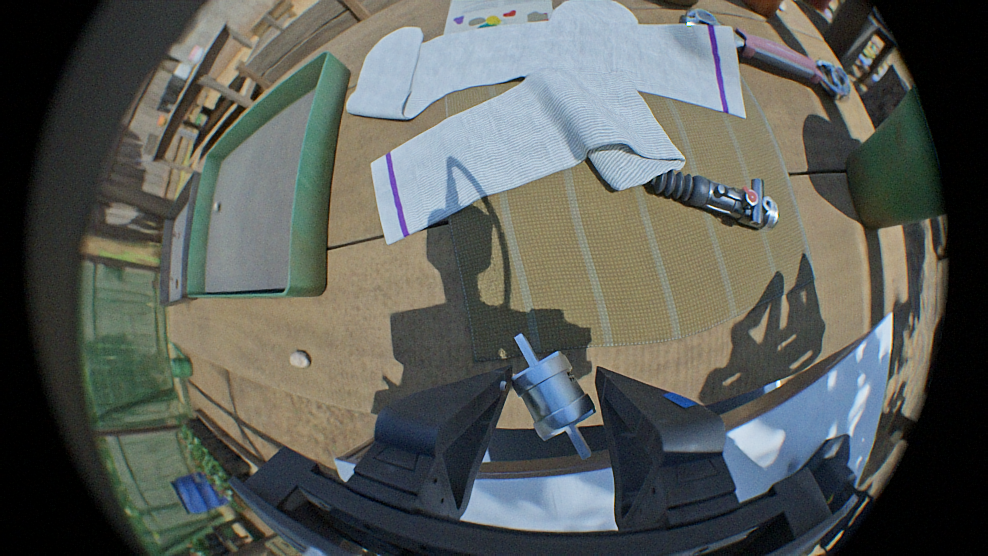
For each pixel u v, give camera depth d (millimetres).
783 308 133
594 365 178
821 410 147
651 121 172
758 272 144
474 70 234
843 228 109
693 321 158
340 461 367
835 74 79
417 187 235
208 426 1632
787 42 128
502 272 206
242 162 364
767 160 146
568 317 187
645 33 184
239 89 1718
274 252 287
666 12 184
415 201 234
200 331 393
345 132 284
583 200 194
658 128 170
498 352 199
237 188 355
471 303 210
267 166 323
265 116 343
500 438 633
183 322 453
